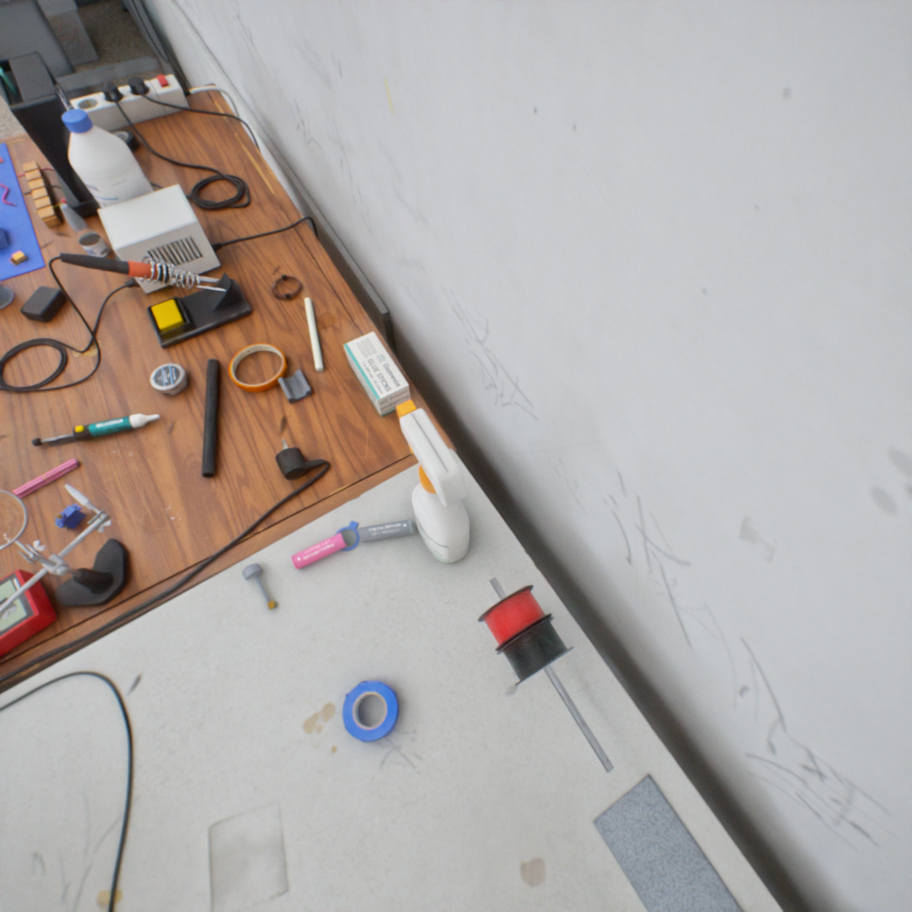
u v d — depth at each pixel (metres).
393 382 0.737
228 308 0.845
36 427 0.753
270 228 0.950
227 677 0.572
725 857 0.501
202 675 0.573
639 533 0.523
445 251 0.628
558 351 0.498
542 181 0.397
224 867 0.495
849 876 0.475
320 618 0.602
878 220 0.214
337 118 0.754
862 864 0.447
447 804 0.519
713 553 0.425
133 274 0.734
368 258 0.967
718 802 0.675
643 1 0.260
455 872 0.494
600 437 0.503
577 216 0.380
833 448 0.281
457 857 0.499
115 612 0.633
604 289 0.392
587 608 0.781
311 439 0.746
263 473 0.721
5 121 2.305
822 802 0.456
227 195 0.992
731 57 0.235
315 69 0.740
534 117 0.371
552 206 0.401
